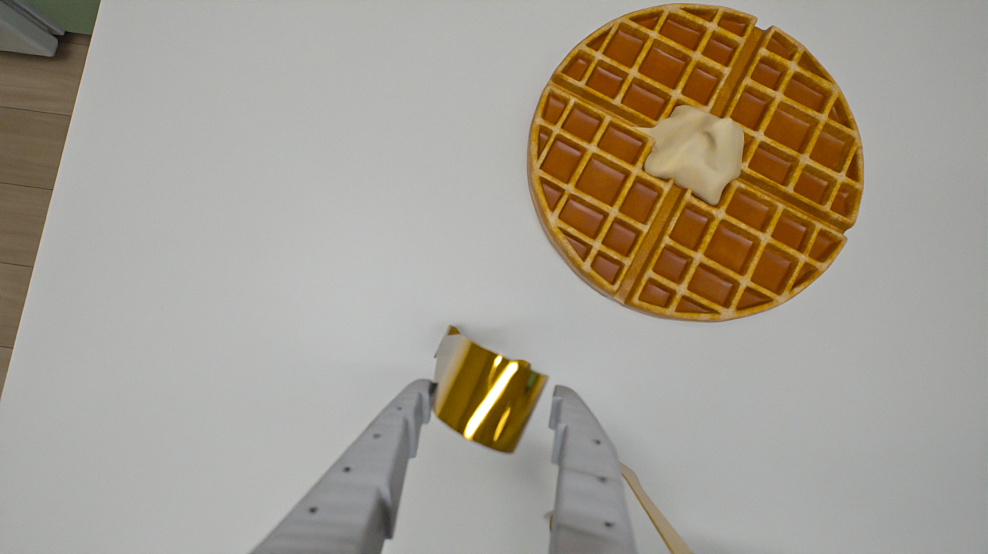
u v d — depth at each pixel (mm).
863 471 216
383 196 234
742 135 207
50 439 218
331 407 220
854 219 215
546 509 214
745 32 229
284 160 237
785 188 217
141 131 239
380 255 230
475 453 217
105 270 229
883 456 216
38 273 229
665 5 230
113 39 247
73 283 229
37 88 1039
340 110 241
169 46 246
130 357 224
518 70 244
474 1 249
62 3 870
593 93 224
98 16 248
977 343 223
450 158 237
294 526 73
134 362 223
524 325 225
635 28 229
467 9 248
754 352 223
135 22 248
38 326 226
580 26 247
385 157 237
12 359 224
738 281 211
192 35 247
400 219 233
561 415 101
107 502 214
